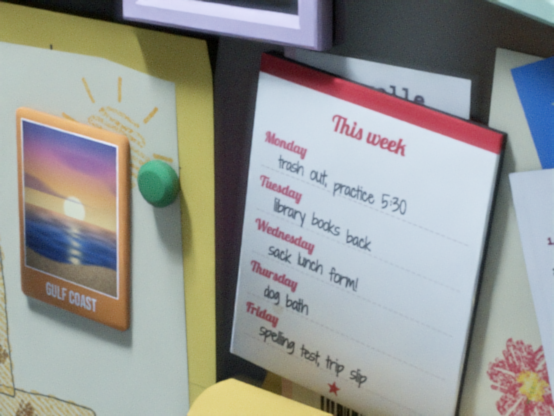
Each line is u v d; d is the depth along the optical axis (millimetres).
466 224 552
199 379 660
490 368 568
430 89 551
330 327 604
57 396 718
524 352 558
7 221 705
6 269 715
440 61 546
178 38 610
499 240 551
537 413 562
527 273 548
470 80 540
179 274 650
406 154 559
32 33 661
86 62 648
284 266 609
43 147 673
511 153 538
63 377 712
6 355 732
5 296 721
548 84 521
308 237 598
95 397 703
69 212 675
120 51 634
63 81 659
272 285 616
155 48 620
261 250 614
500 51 529
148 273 661
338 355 605
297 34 567
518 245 547
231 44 600
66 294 691
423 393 585
